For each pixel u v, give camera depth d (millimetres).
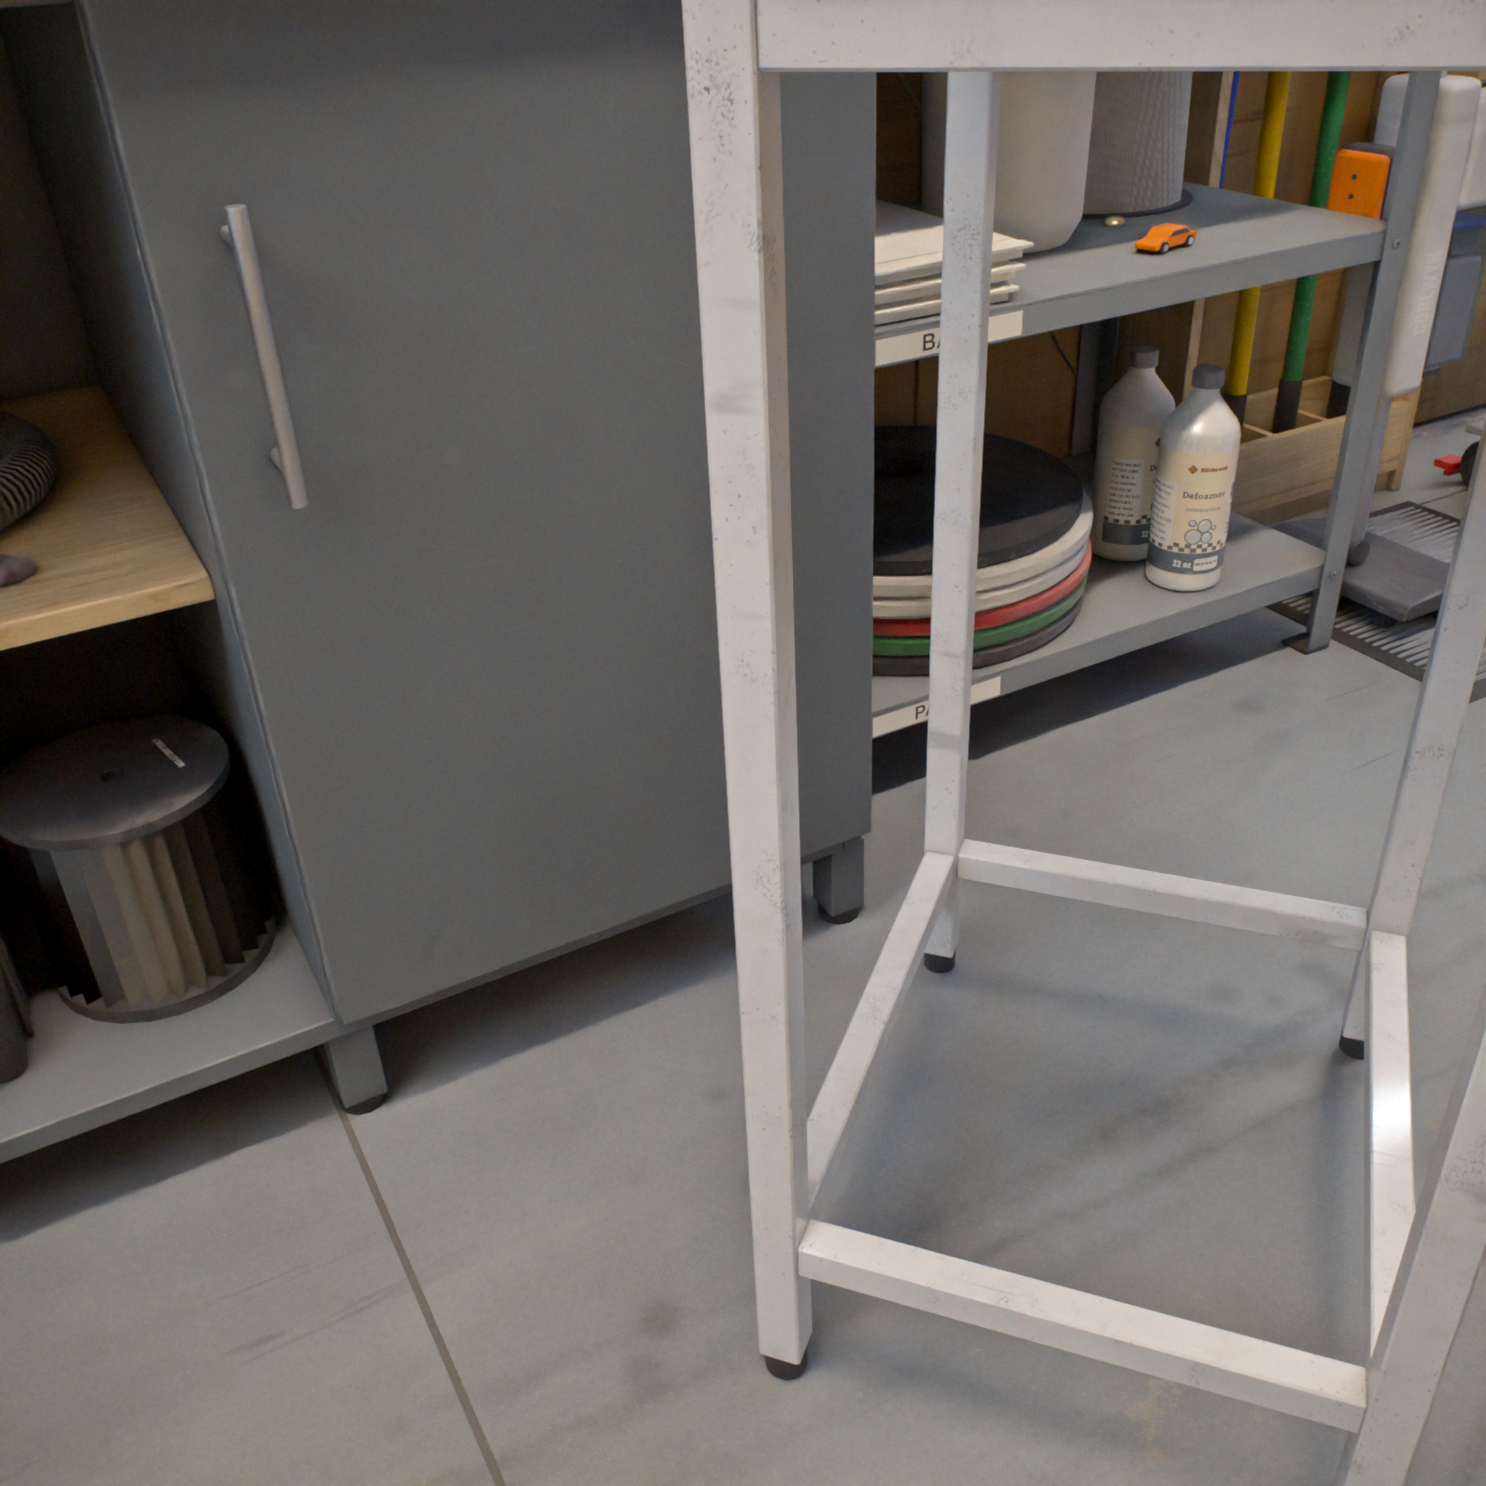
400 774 993
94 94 755
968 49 491
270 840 1124
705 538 1030
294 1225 1054
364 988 1059
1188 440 1535
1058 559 1482
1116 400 1617
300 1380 944
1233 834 1424
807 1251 855
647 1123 1126
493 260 866
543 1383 934
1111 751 1566
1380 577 1771
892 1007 1036
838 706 1167
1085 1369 927
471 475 920
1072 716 1633
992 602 1453
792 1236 850
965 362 976
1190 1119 1106
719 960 1291
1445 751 995
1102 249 1450
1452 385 2379
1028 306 1294
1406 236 1491
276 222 796
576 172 867
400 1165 1099
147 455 1105
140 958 1062
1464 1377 911
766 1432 898
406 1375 943
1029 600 1480
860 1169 1077
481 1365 948
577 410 937
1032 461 1642
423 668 965
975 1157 1082
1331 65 456
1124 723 1615
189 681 1428
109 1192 1088
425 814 1018
